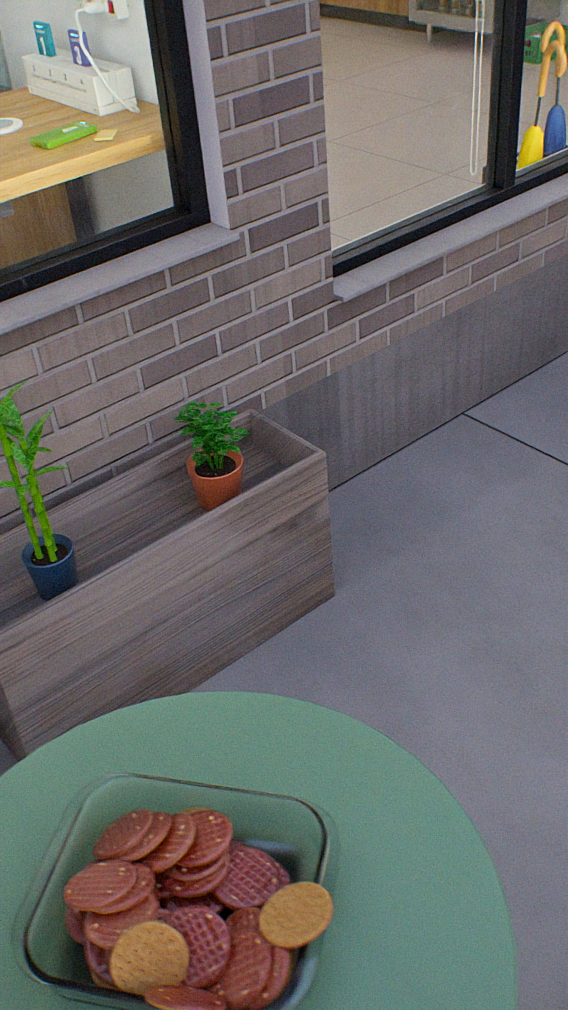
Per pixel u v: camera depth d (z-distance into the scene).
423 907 0.917
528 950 1.600
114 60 2.293
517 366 2.973
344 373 2.469
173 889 0.913
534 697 2.017
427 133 4.956
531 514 2.487
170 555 1.882
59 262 1.889
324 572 2.236
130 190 2.509
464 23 5.984
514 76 2.493
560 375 3.007
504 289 2.756
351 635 2.200
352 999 0.855
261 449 2.229
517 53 2.463
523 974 1.570
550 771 1.871
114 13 2.148
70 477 2.049
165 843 0.935
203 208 2.049
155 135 2.057
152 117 2.146
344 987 0.864
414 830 0.982
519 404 2.897
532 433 2.772
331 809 1.010
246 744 1.085
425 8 6.288
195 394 2.174
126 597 1.854
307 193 2.130
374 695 2.056
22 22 2.555
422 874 0.943
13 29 2.611
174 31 1.831
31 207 2.624
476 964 0.870
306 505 2.087
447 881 0.936
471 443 2.758
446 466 2.680
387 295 2.446
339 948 0.892
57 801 1.045
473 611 2.229
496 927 0.896
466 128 4.968
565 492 2.547
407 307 2.516
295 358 2.331
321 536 2.169
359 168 4.628
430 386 2.729
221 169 1.962
